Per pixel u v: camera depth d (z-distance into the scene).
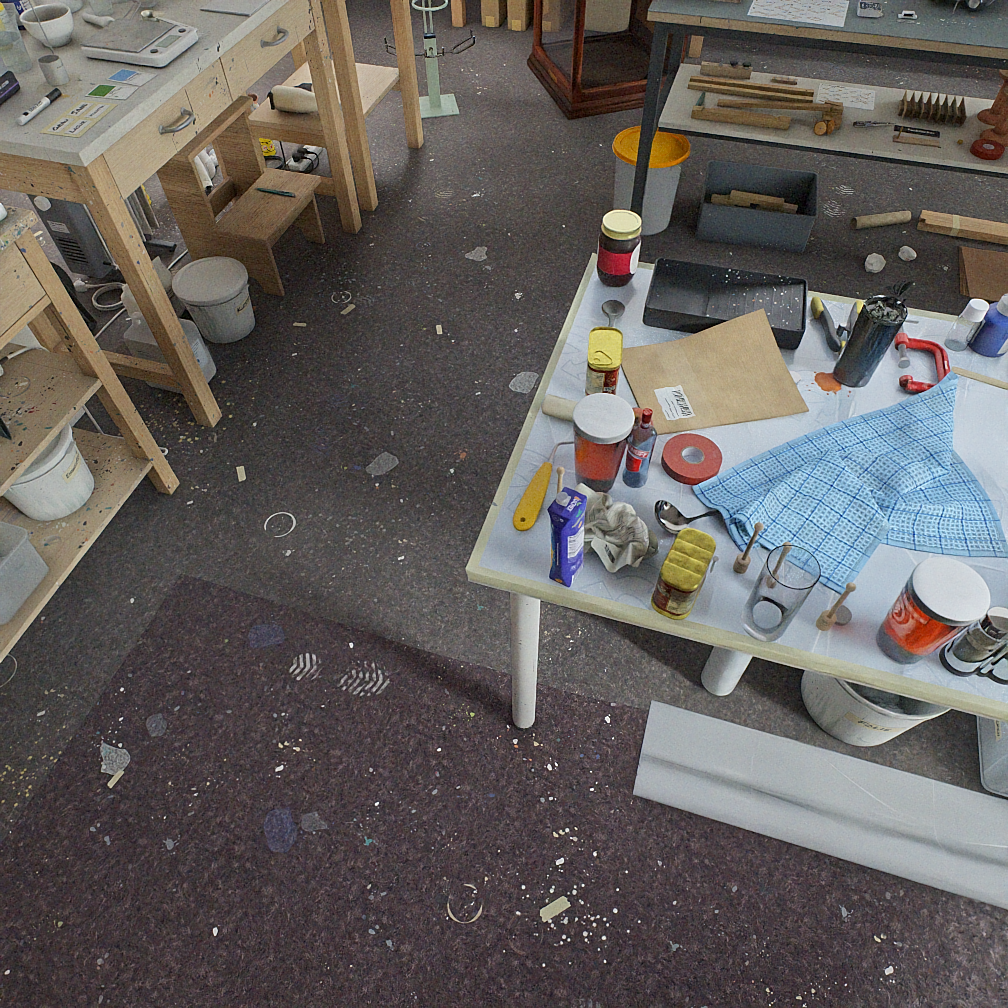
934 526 1.114
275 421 2.263
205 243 2.536
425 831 1.551
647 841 1.533
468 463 2.153
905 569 1.074
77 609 1.880
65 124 1.583
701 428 1.243
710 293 1.448
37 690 1.751
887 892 1.471
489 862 1.513
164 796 1.600
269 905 1.472
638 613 1.034
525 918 1.452
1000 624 0.885
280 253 2.782
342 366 2.406
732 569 1.078
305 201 2.623
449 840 1.539
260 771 1.630
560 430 1.246
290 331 2.514
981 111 2.478
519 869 1.505
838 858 1.509
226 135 2.565
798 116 2.501
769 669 1.758
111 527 2.032
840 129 2.445
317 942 1.432
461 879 1.495
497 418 2.259
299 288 2.654
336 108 2.499
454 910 1.462
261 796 1.598
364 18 4.081
